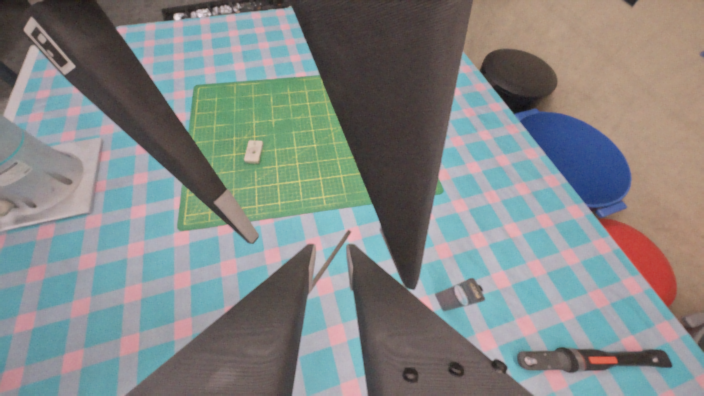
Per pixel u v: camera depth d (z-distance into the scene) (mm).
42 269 520
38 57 807
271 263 545
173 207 594
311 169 656
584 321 520
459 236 592
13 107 713
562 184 672
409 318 82
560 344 499
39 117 698
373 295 96
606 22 978
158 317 490
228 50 863
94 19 107
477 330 504
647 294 550
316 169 657
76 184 594
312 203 612
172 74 798
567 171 1191
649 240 950
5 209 531
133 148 665
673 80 850
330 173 653
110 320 484
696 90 809
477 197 643
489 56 1158
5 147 478
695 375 485
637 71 927
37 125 685
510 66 1108
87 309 490
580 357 457
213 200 152
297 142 694
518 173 682
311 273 124
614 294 547
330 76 58
